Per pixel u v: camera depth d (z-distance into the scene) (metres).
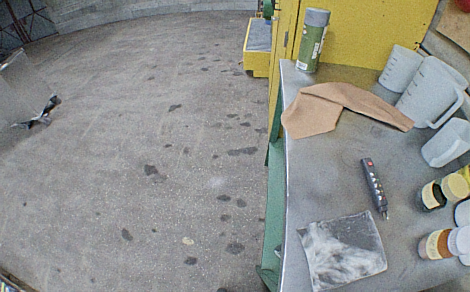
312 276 0.273
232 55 2.287
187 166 1.377
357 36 0.564
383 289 0.238
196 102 1.768
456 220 0.292
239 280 0.916
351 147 0.435
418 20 0.436
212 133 1.547
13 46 4.342
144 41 2.760
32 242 0.961
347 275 0.259
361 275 0.251
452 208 0.317
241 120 1.621
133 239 1.060
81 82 2.136
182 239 1.072
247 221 1.138
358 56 0.638
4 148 1.520
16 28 3.688
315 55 0.556
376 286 0.245
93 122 1.673
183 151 1.453
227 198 1.232
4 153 1.477
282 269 0.288
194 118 1.649
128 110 1.744
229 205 1.203
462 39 0.315
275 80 1.070
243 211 1.178
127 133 1.574
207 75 2.026
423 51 0.536
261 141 1.491
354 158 0.417
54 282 0.797
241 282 0.908
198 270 0.955
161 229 1.107
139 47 2.619
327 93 0.522
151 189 1.272
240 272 0.947
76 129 1.630
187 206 1.202
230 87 1.886
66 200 1.201
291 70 0.624
